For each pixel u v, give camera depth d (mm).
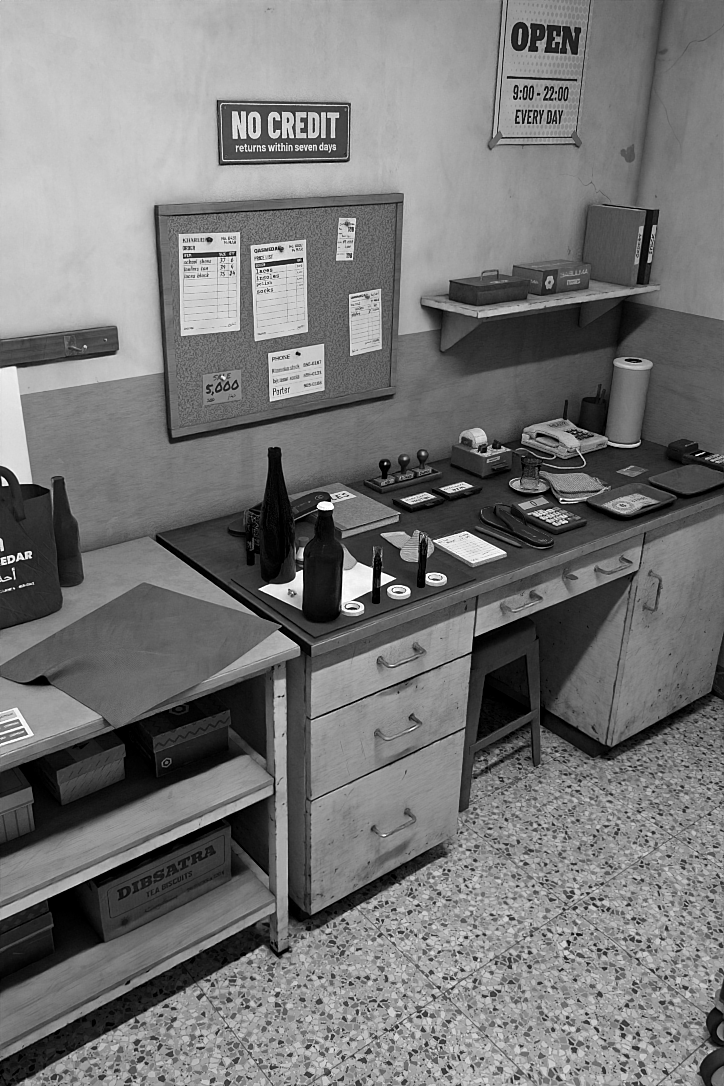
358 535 2252
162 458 2185
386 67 2194
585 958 2129
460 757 2256
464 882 2328
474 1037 1944
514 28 2372
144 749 1927
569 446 2740
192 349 2118
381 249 2341
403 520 2337
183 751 1922
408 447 2648
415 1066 1883
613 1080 1865
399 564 2107
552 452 2780
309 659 1847
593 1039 1945
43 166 1812
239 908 2013
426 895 2287
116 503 2152
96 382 2025
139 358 2066
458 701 2176
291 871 2129
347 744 1991
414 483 2549
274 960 2106
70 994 1813
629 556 2407
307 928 2189
